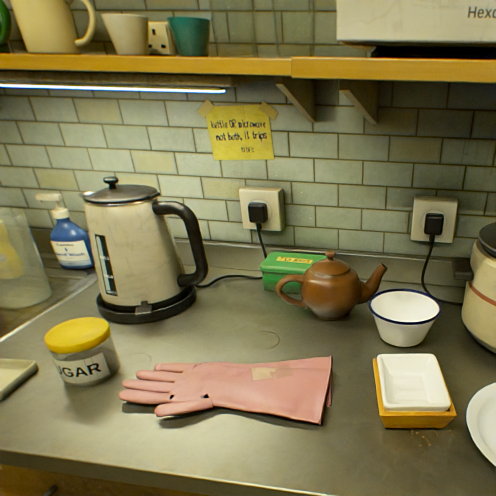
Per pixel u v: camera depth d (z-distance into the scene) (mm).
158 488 568
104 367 628
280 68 571
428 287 935
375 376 601
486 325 681
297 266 870
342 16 432
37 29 653
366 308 848
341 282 758
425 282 945
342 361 693
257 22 751
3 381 630
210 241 989
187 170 909
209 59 578
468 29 422
